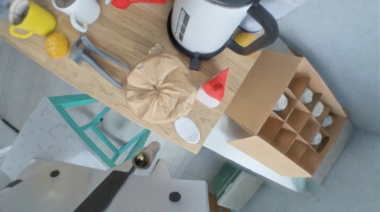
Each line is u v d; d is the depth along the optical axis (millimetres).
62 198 52
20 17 228
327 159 709
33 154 356
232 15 174
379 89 361
